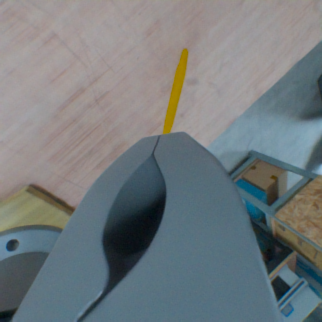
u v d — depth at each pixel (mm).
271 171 1580
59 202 217
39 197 189
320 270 1319
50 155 187
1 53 139
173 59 203
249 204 1536
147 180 80
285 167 1479
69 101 173
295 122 1952
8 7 131
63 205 221
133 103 204
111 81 182
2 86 147
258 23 235
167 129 239
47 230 199
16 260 176
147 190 82
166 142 87
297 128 2036
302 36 285
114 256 51
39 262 184
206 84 240
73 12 147
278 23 251
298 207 1215
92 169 217
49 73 157
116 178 69
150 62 192
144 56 187
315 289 1673
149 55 188
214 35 213
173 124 244
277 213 1251
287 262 1298
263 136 1782
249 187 1589
